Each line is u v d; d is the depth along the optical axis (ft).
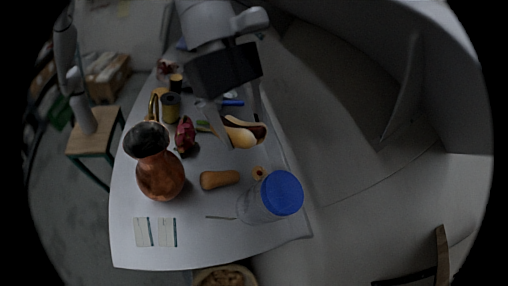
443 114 0.199
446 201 0.235
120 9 1.974
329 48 1.082
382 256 0.554
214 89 0.494
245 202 1.443
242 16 0.340
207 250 0.992
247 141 0.700
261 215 1.427
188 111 1.808
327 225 1.101
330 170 1.150
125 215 0.793
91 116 1.046
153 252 0.752
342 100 1.038
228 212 1.301
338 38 0.965
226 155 1.687
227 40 0.446
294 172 1.570
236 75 0.530
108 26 2.230
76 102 0.669
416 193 0.468
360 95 0.882
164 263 0.741
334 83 1.095
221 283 1.631
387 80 0.656
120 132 3.522
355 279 0.666
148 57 4.908
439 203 0.285
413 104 0.381
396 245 0.490
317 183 1.271
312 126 1.354
